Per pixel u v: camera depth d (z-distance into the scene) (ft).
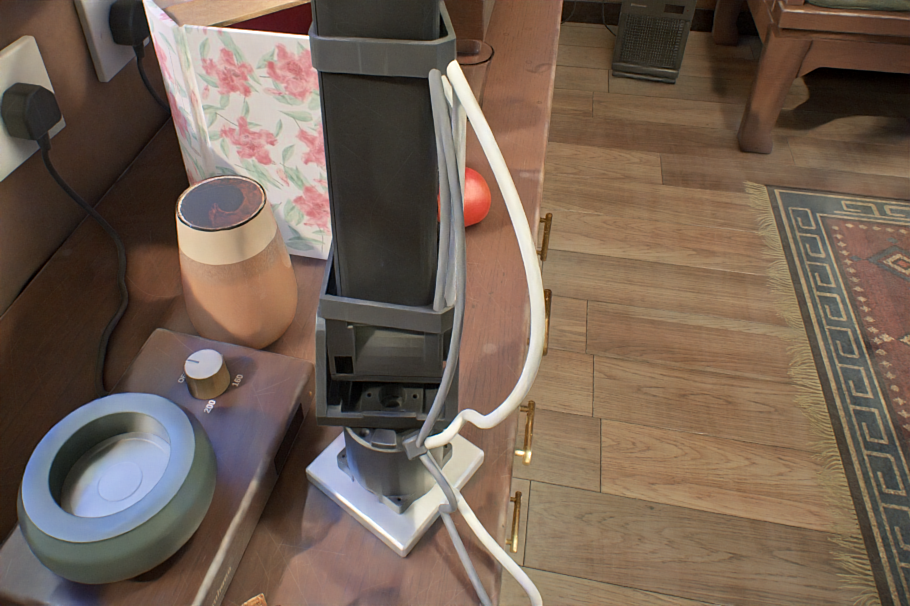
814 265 5.564
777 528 4.010
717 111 7.300
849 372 4.789
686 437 4.455
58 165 2.162
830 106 7.339
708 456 4.354
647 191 6.323
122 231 2.209
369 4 0.960
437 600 1.375
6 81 1.869
